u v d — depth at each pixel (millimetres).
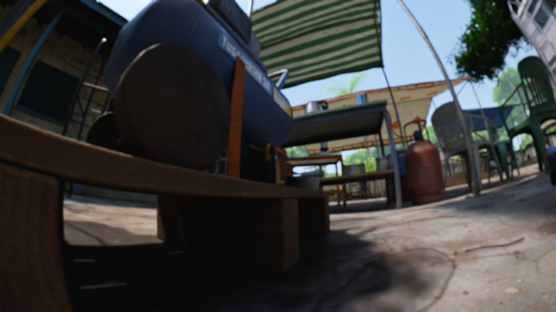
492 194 513
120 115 116
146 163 96
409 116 6536
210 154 196
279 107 486
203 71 197
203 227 330
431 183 943
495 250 110
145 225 550
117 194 2106
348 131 1687
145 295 129
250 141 464
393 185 1704
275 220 268
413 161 1073
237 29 417
